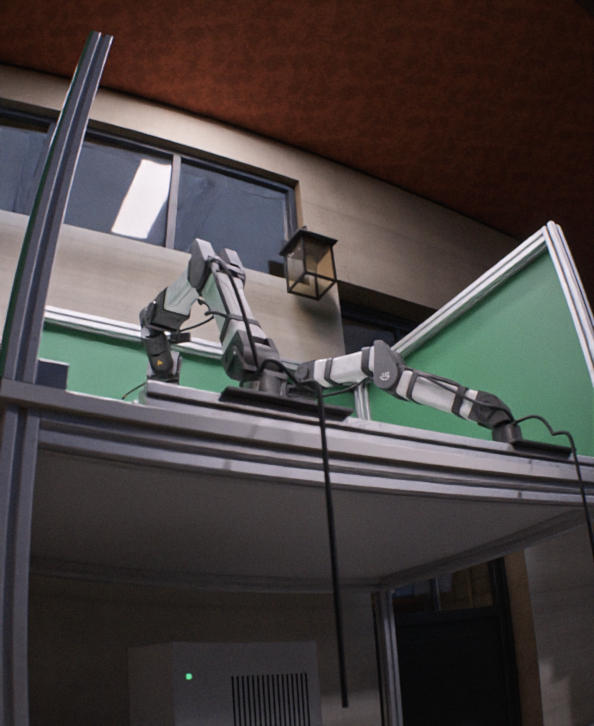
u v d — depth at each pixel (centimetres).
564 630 243.8
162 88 264.2
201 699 93.5
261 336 100.3
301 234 241.9
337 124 292.0
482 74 263.1
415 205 331.8
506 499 98.6
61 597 157.6
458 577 367.0
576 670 236.5
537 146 304.9
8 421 63.7
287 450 80.9
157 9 225.0
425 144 305.3
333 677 185.0
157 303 134.8
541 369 156.8
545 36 239.9
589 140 298.6
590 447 137.5
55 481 89.5
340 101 278.8
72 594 159.6
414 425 200.9
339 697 182.4
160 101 271.0
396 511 114.9
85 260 212.5
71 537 122.7
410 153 311.0
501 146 305.9
